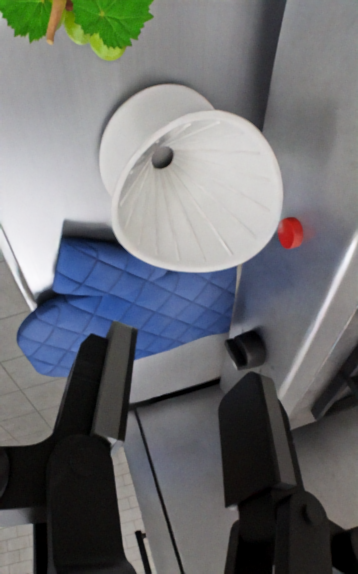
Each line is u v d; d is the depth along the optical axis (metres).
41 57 0.190
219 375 0.586
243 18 0.198
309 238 0.231
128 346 0.085
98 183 0.267
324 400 0.390
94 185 0.267
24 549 2.583
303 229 0.233
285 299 0.290
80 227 0.296
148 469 0.553
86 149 0.242
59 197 0.268
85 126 0.228
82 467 0.058
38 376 1.955
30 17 0.144
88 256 0.293
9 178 0.244
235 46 0.209
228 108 0.240
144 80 0.213
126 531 2.593
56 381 2.041
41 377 1.970
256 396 0.095
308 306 0.263
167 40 0.198
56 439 0.067
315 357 0.310
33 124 0.218
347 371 0.333
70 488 0.056
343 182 0.185
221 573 0.451
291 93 0.192
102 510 0.056
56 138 0.230
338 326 0.274
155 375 0.531
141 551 0.945
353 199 0.183
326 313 0.253
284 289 0.285
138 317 0.369
